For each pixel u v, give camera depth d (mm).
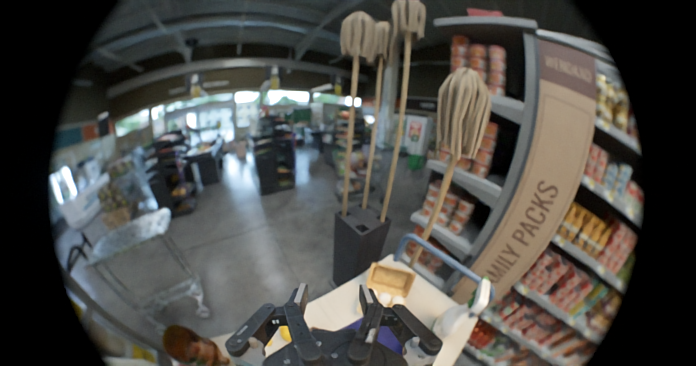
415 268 964
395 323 100
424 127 5793
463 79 288
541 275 322
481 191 563
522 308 377
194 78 2043
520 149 377
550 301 232
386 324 102
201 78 2162
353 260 937
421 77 7495
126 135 2785
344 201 929
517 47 264
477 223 844
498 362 350
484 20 248
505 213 475
